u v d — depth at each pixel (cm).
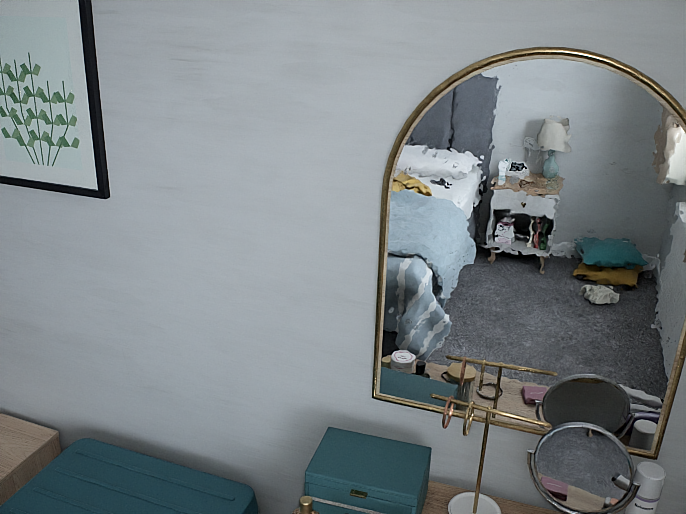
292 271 138.8
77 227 154.6
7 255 165.9
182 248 146.3
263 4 120.6
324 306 139.2
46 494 148.2
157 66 132.5
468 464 141.2
